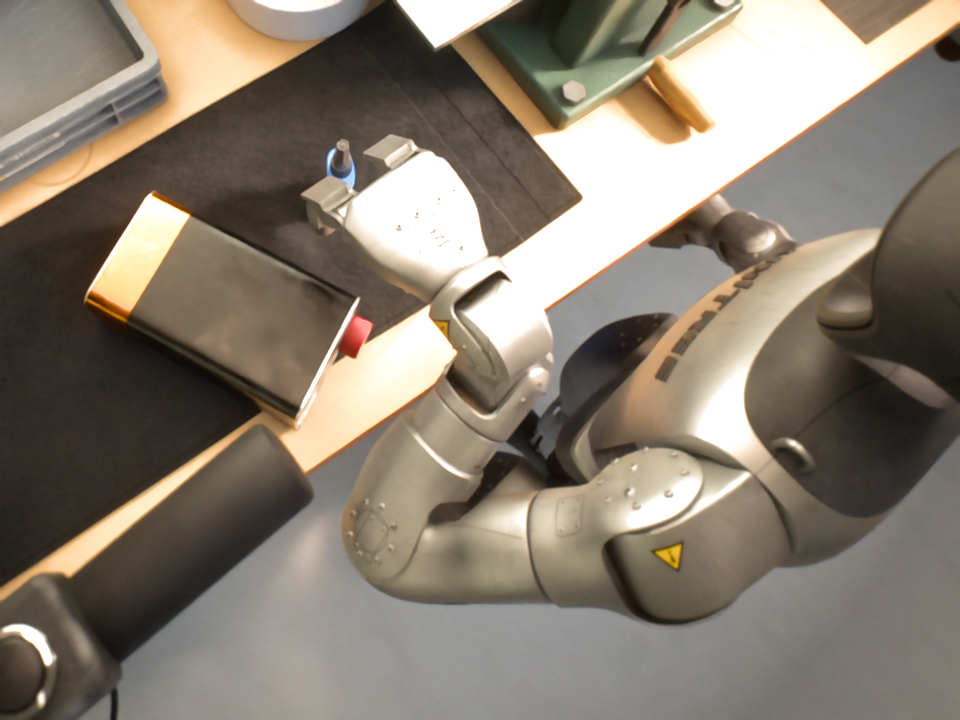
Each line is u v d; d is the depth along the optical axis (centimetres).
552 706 144.0
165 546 34.2
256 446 35.1
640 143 83.6
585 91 82.4
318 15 84.5
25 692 30.9
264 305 71.2
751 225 89.2
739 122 84.3
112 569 34.4
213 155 83.5
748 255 88.1
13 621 32.4
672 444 55.0
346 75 86.6
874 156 180.1
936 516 154.0
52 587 33.0
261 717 144.0
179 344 70.2
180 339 70.3
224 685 145.8
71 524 71.3
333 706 144.4
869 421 49.3
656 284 170.6
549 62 83.7
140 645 34.5
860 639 147.0
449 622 148.9
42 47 87.1
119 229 80.8
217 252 73.0
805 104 84.9
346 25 88.5
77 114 79.1
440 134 84.0
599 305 169.2
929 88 185.8
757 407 52.1
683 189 81.8
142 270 72.5
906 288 38.6
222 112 85.2
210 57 87.8
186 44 88.4
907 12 88.5
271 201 81.3
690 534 49.8
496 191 81.7
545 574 53.9
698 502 50.3
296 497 34.7
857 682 144.6
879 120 183.2
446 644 147.6
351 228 60.2
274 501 34.5
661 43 83.4
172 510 34.9
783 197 177.0
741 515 50.2
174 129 84.6
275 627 148.9
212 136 84.3
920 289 38.2
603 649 147.0
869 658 145.9
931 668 145.2
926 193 39.3
